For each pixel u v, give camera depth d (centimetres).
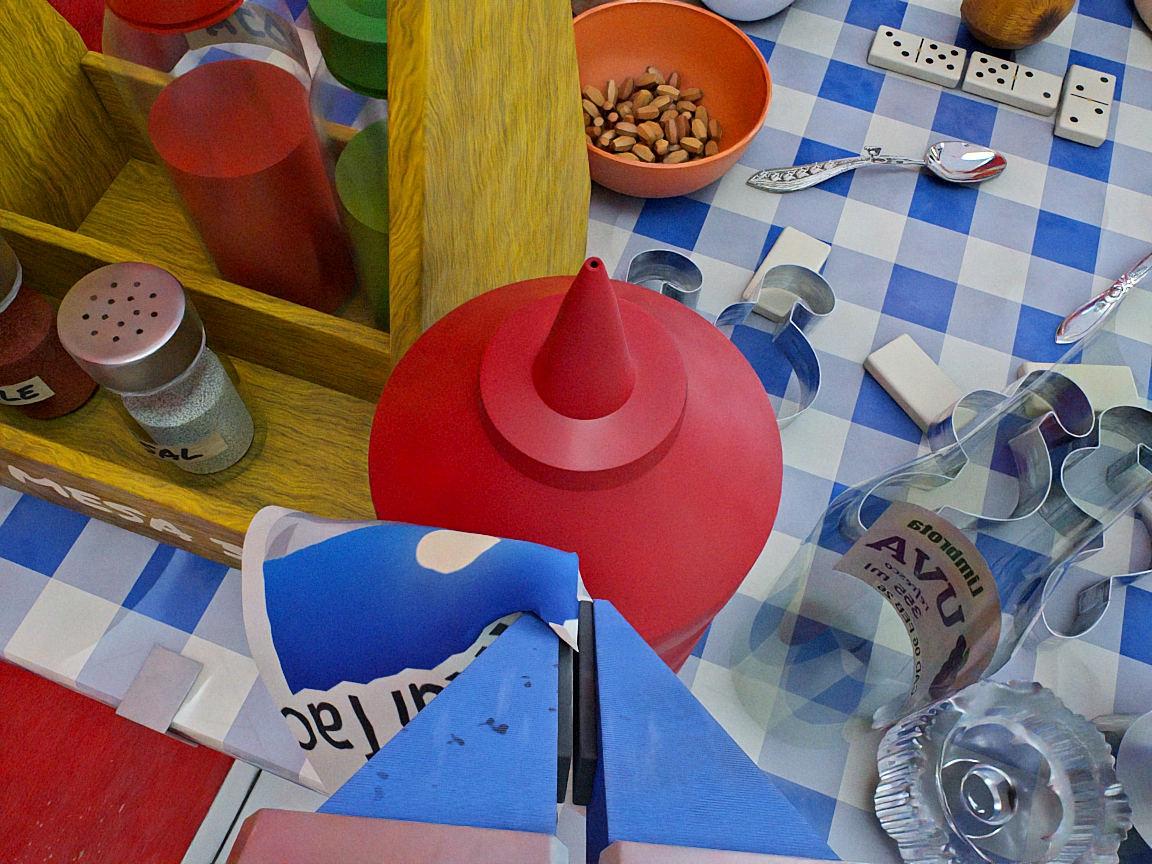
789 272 39.3
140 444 33.5
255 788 100.5
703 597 16.2
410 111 16.9
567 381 14.2
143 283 29.1
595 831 9.6
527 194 26.1
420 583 13.4
